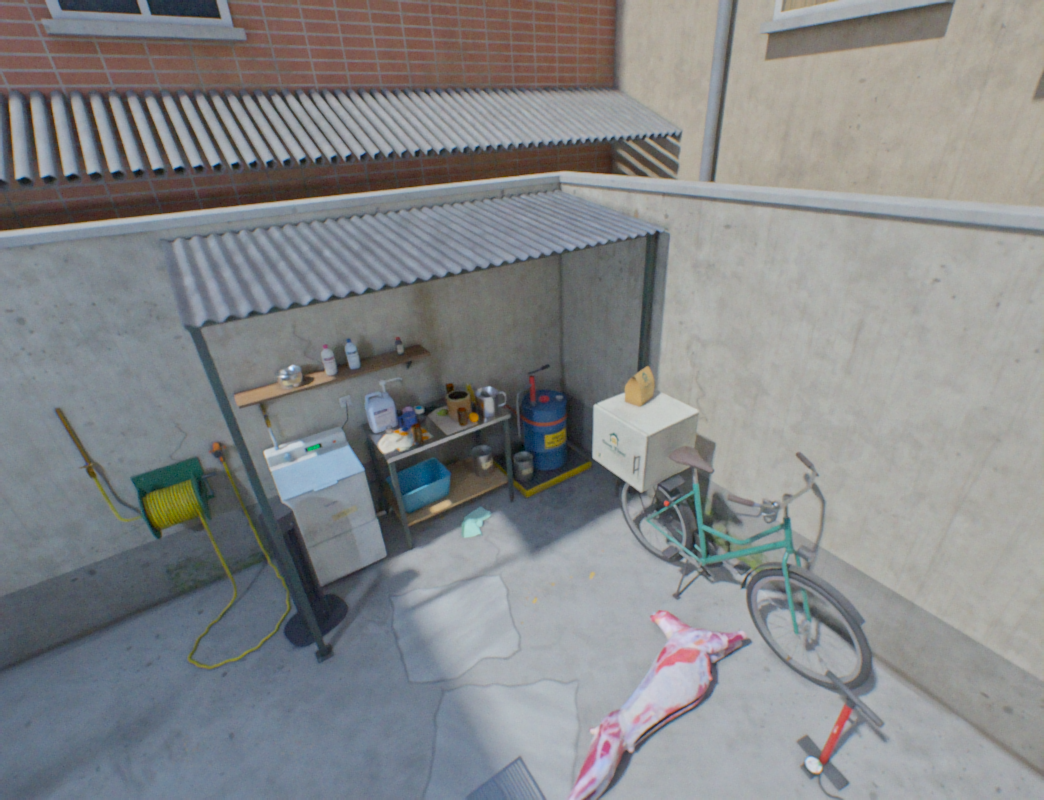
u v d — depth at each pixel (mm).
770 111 3784
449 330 3731
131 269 2554
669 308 3253
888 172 3289
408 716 2615
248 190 3604
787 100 3662
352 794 2318
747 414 3001
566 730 2523
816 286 2428
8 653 2924
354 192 4001
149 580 3214
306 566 2896
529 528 3790
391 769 2402
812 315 2488
